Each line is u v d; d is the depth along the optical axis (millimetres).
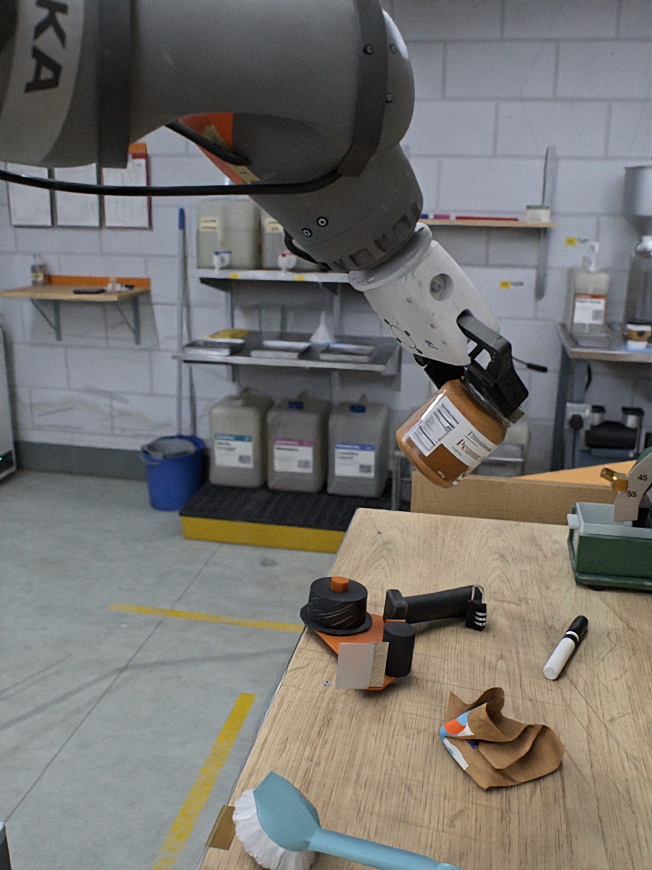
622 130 3223
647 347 2894
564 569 1150
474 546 1223
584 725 808
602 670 903
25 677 2422
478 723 716
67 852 1775
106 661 2515
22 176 528
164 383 3937
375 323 3647
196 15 432
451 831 669
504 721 751
